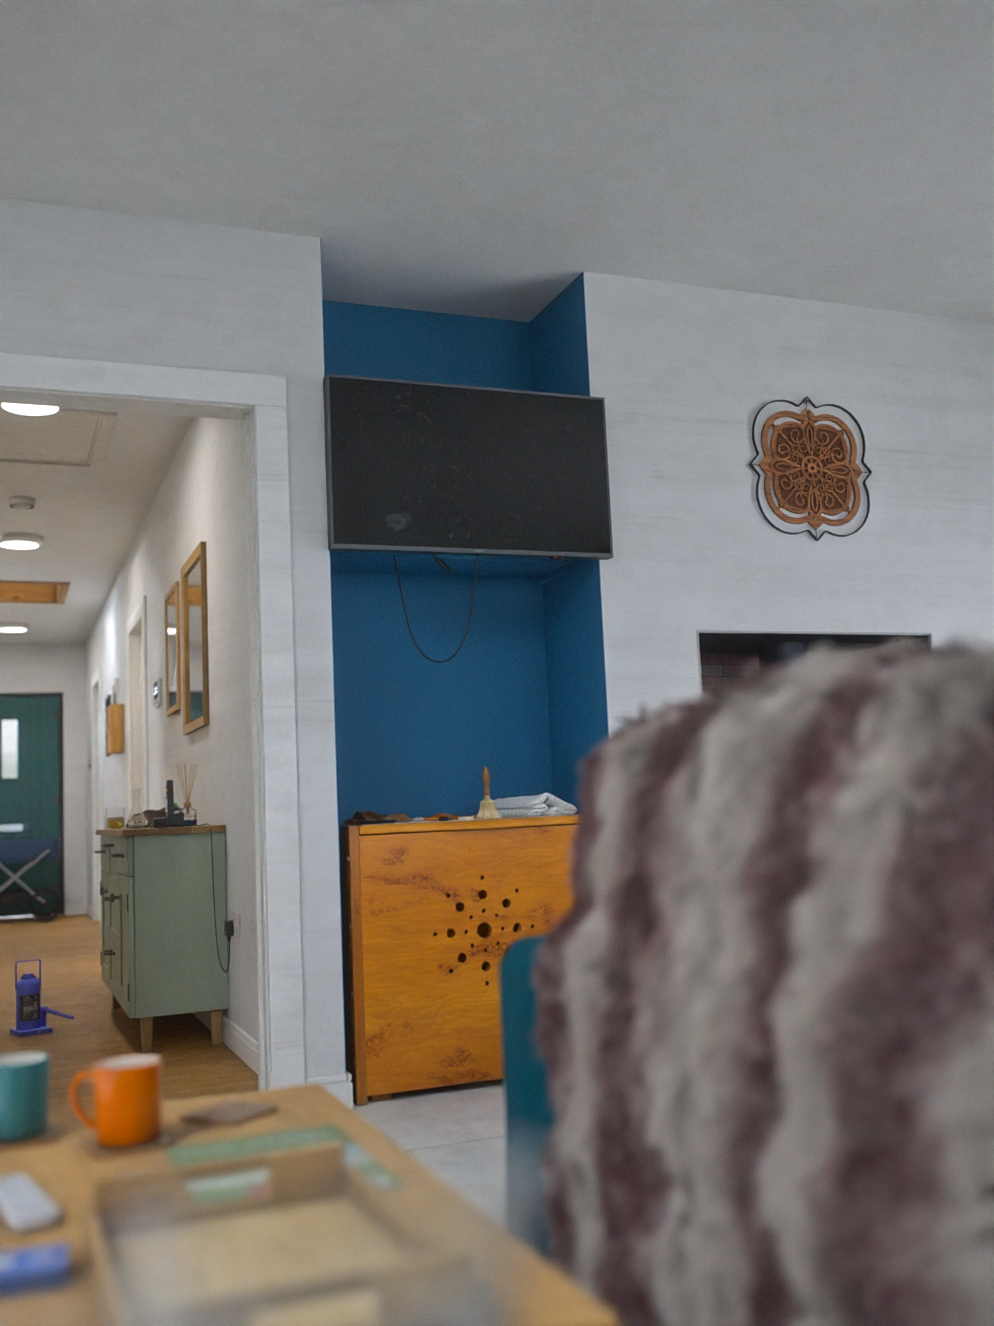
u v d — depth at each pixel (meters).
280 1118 1.691
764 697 1.417
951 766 1.078
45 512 7.048
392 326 4.395
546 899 3.854
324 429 3.755
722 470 4.280
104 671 10.059
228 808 4.670
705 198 3.706
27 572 8.679
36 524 7.317
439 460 3.837
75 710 12.119
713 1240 1.185
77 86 3.002
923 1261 0.919
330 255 3.971
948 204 3.815
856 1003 1.030
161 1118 1.598
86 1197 1.372
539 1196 1.707
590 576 4.120
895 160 3.533
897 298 4.528
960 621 4.576
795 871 1.166
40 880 11.883
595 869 1.585
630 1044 1.364
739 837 1.272
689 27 2.881
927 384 4.658
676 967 1.318
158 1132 1.583
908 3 2.829
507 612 4.420
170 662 6.166
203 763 5.236
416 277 4.164
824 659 1.403
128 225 3.637
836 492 4.436
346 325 4.332
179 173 3.427
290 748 3.603
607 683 4.020
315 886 3.598
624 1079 1.347
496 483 3.898
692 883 1.326
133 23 2.775
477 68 3.003
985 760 1.060
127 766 8.187
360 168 3.444
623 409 4.167
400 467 3.788
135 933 4.551
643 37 2.910
